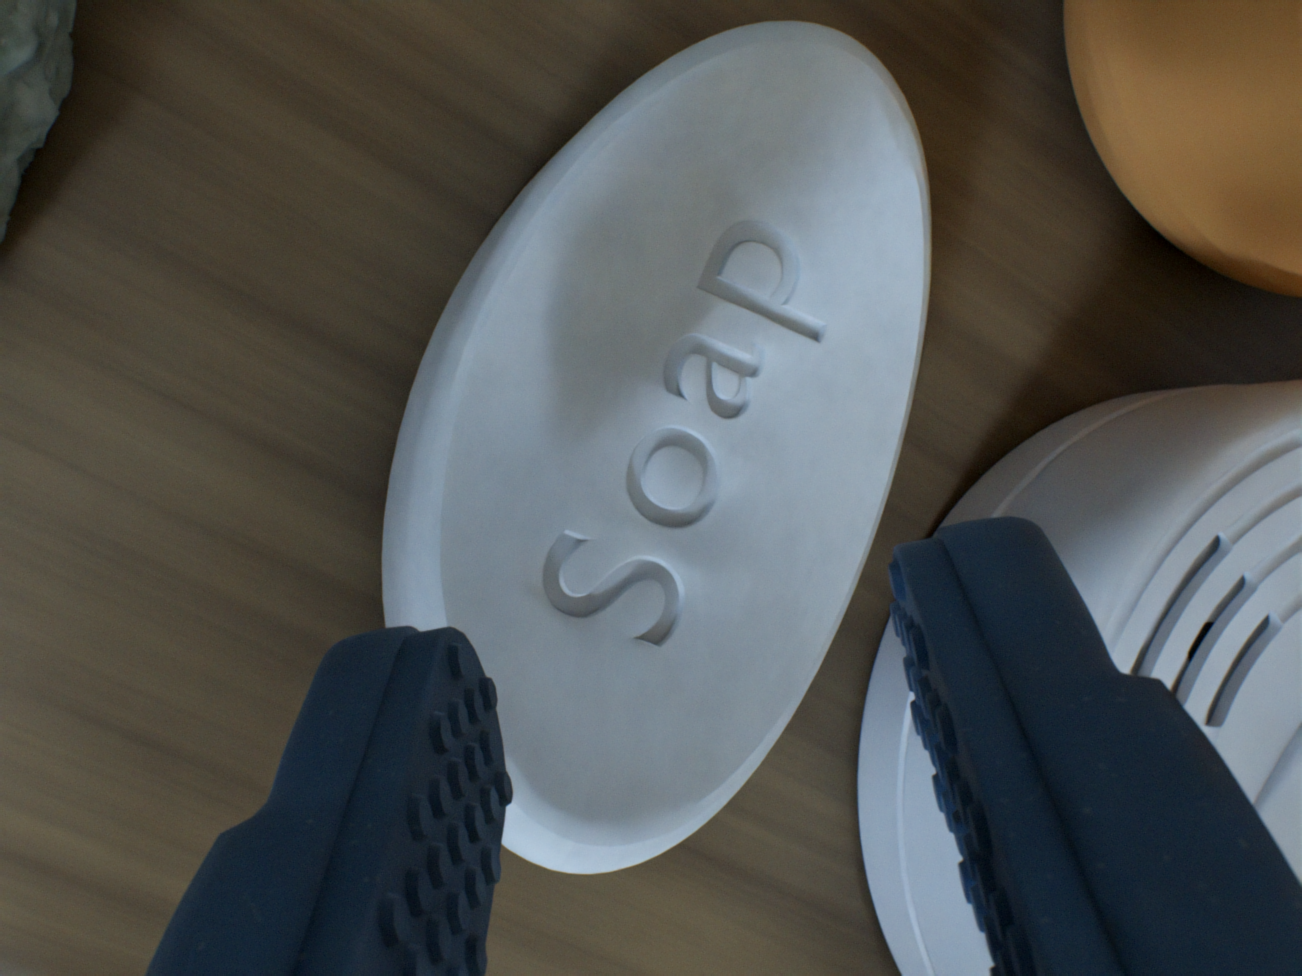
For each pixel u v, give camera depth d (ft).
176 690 0.453
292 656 0.466
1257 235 0.508
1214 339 0.610
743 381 0.440
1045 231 0.578
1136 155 0.523
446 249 0.486
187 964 0.213
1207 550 0.471
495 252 0.416
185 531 0.454
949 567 0.273
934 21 0.558
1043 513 0.495
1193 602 0.457
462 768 0.283
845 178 0.433
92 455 0.444
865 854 0.536
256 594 0.462
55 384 0.440
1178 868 0.183
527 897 0.496
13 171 0.405
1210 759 0.203
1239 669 0.470
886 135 0.432
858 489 0.451
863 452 0.452
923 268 0.448
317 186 0.469
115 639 0.446
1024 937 0.187
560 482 0.412
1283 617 0.473
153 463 0.450
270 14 0.464
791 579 0.440
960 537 0.279
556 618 0.403
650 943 0.513
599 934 0.506
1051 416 0.579
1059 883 0.189
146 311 0.449
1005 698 0.230
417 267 0.482
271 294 0.464
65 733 0.440
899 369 0.453
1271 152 0.465
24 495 0.436
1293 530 0.472
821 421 0.446
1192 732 0.210
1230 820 0.190
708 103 0.416
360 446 0.475
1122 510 0.459
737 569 0.432
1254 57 0.447
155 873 0.450
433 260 0.484
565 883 0.501
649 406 0.425
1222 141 0.480
